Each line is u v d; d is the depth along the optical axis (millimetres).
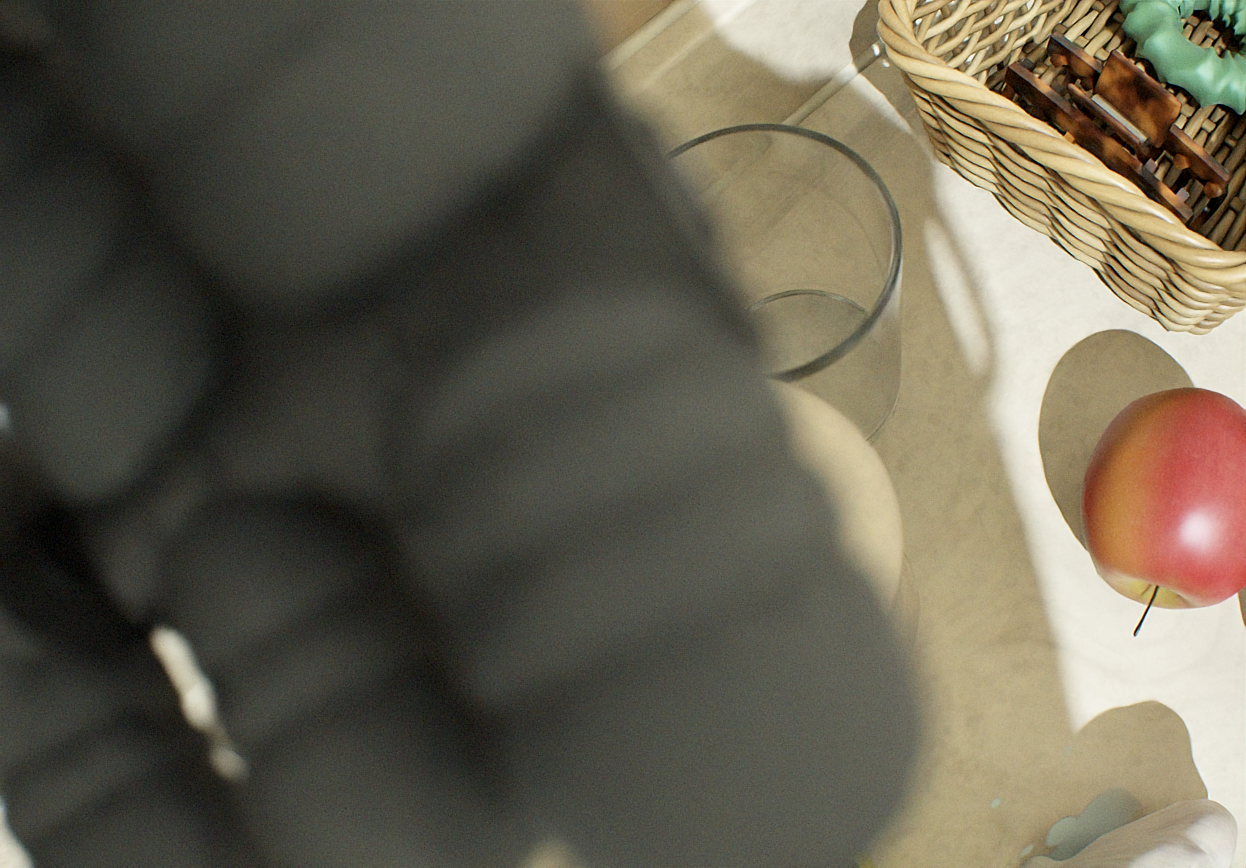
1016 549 240
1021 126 202
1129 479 185
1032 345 256
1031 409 251
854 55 305
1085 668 222
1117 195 186
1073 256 259
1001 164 240
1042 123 200
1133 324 245
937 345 268
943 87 214
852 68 306
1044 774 216
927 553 250
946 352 266
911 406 265
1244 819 185
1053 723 220
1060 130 266
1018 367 256
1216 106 246
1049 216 245
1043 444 246
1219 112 245
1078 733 216
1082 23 273
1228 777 192
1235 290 174
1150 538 178
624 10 248
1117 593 224
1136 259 207
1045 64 277
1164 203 218
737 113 290
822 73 302
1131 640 218
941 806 225
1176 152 224
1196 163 218
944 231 278
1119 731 212
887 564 136
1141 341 242
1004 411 254
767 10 258
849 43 297
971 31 259
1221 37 249
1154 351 240
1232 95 228
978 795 222
